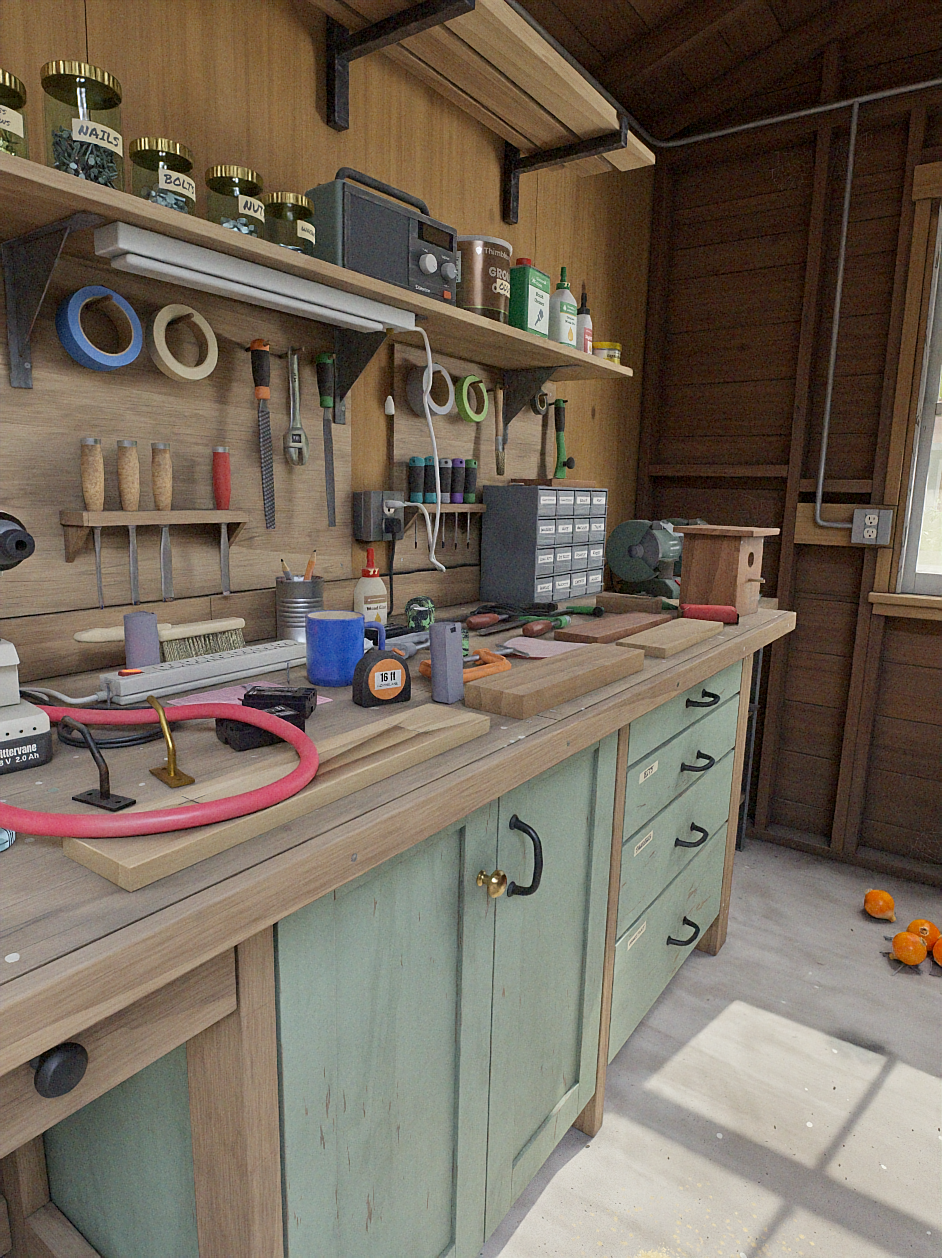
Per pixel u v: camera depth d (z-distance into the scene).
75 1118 0.984
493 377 1.901
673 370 2.679
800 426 2.380
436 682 0.990
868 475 2.364
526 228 1.959
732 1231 1.211
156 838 0.552
